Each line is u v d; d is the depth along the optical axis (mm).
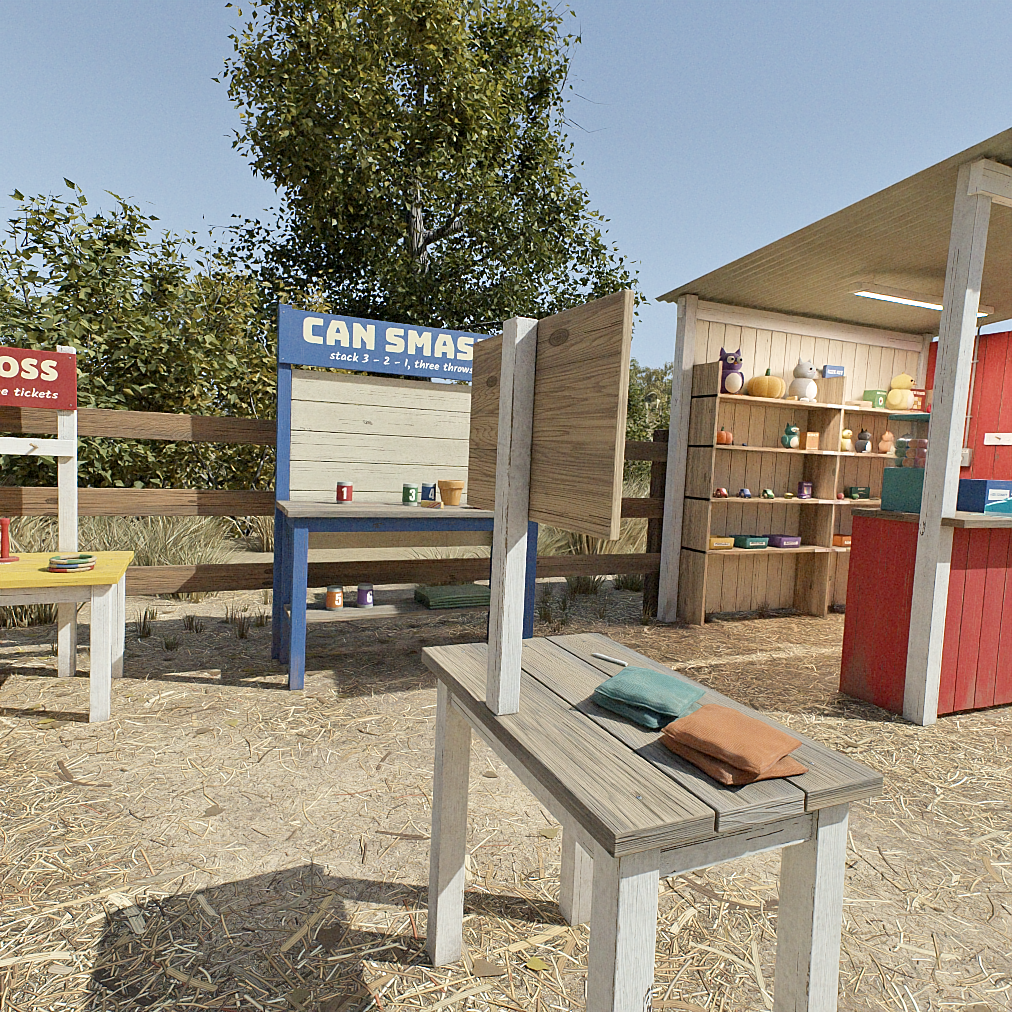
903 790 2318
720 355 4348
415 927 1539
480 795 2122
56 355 2879
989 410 4901
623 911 815
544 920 1580
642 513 4471
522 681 1253
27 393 2850
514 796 2126
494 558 1097
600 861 846
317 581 3616
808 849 962
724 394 4198
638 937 828
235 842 1832
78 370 5429
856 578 3206
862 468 5177
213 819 1937
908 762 2540
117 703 2739
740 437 4648
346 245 10353
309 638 3727
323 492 3400
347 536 3471
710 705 1051
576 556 4285
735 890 1728
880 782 952
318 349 3293
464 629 4060
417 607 3308
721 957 1499
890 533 3055
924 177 2870
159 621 3959
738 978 1444
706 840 875
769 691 3227
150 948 1457
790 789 894
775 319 4654
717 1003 1377
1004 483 3315
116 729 2500
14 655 3280
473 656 1391
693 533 4369
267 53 9015
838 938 982
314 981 1381
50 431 3066
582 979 1415
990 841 2041
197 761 2274
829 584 5143
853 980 1463
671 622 4486
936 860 1922
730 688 3239
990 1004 1431
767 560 4857
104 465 6327
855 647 3210
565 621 4301
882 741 2717
